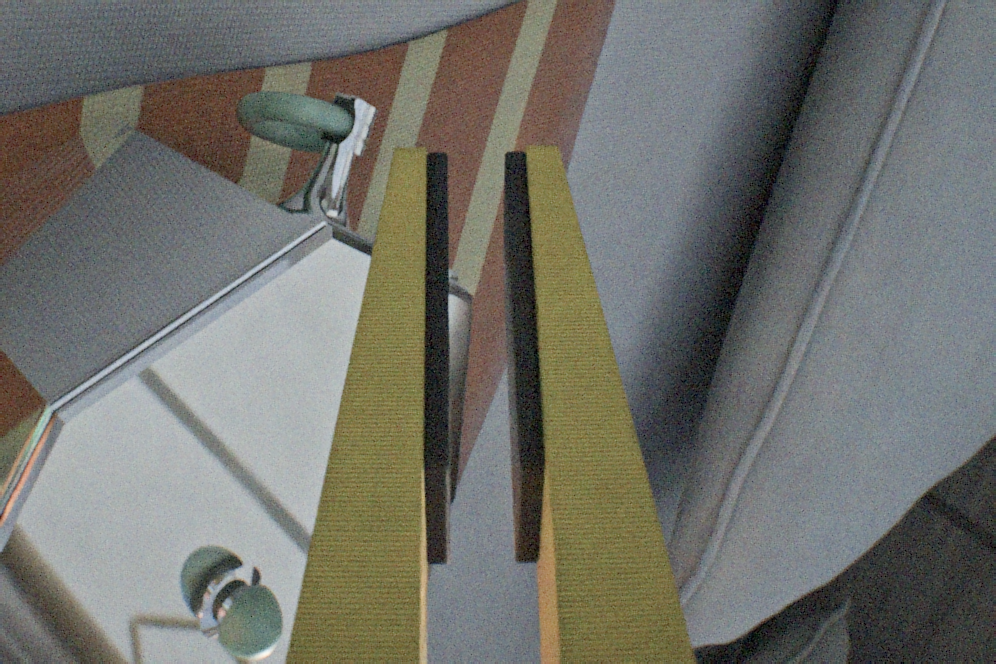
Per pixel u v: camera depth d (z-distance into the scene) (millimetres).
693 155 500
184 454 221
